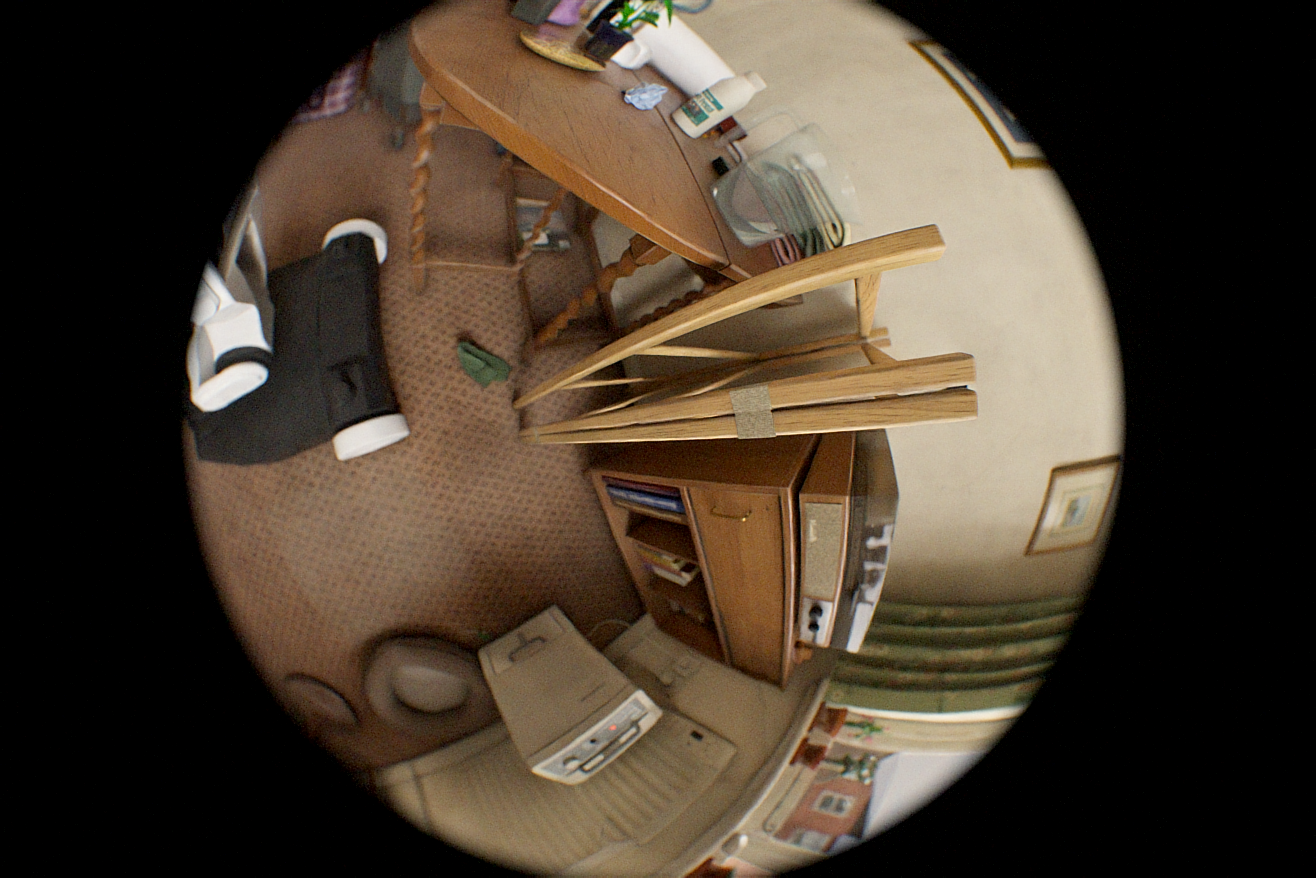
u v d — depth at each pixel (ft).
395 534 1.422
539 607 2.267
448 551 1.751
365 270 0.944
